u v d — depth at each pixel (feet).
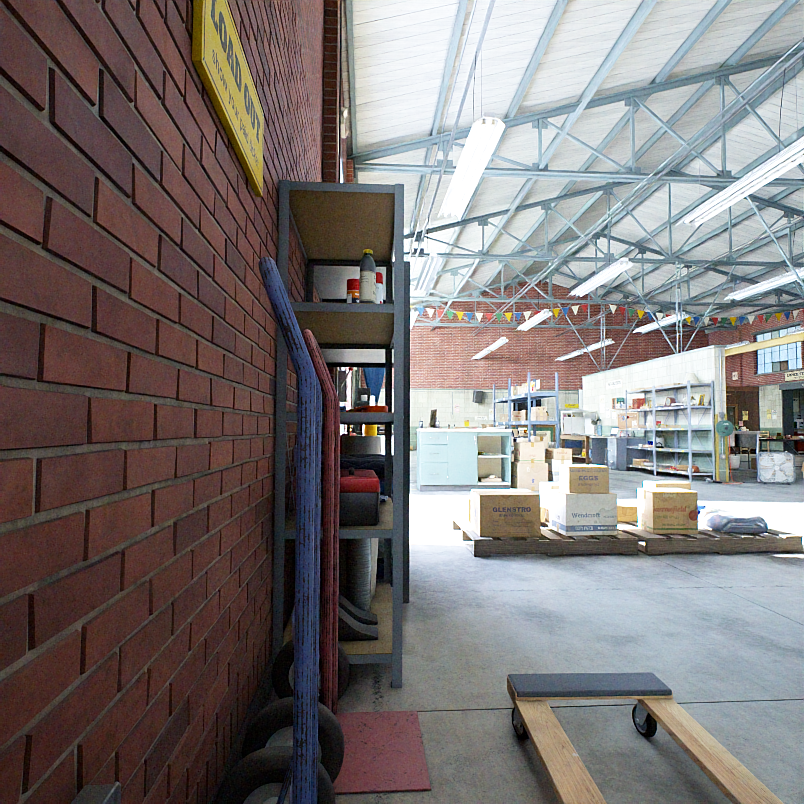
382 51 21.884
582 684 5.293
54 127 1.916
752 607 9.357
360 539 7.829
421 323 71.728
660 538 13.255
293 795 2.558
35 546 1.795
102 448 2.283
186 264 3.284
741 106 22.534
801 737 5.405
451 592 10.142
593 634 8.095
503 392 78.226
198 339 3.576
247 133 4.619
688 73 30.653
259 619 5.649
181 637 3.243
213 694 3.949
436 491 26.430
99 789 2.097
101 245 2.223
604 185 44.288
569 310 79.590
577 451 50.669
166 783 3.021
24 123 1.721
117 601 2.420
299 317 7.266
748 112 36.445
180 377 3.190
